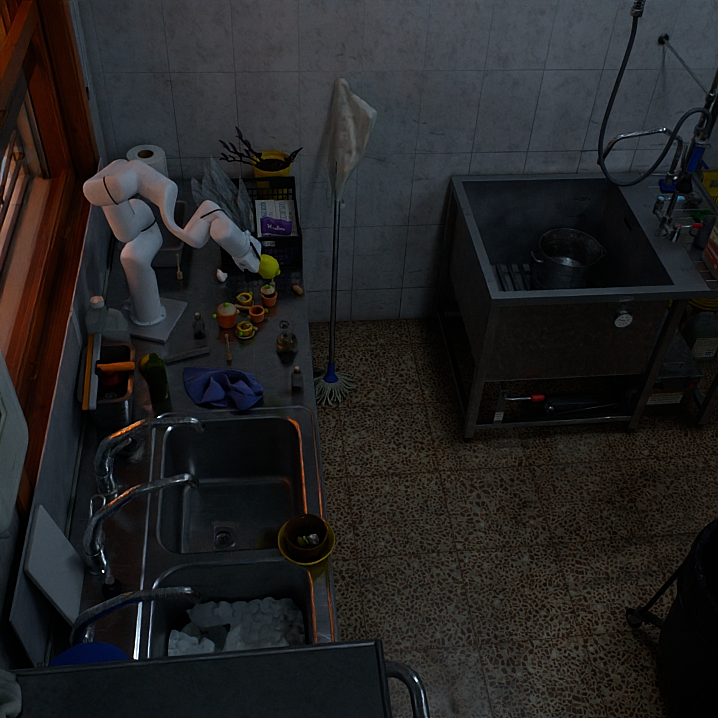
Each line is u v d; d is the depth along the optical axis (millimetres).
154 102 3384
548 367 3558
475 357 3646
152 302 2912
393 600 3230
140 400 2734
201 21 3180
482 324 3501
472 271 3627
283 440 2795
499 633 3156
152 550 2351
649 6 3343
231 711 1137
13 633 1997
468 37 3346
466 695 2983
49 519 2130
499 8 3278
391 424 3856
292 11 3193
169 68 3293
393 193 3821
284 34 3251
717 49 3508
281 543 2336
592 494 3633
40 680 1153
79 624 1964
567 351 3503
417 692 1302
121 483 2500
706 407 3822
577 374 3611
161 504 2464
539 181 3807
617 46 3446
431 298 4294
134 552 2339
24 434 1729
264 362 2884
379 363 4129
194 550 2700
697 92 3639
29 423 2333
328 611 2247
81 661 1842
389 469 3673
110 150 3509
